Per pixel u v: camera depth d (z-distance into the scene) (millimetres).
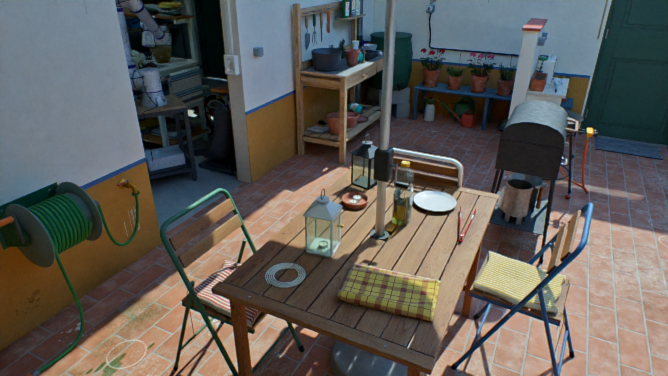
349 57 4361
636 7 4520
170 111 3750
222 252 3112
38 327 2484
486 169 4325
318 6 4361
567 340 2284
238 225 2129
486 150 4746
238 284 1655
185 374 2207
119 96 2662
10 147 2180
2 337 2329
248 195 3850
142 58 4692
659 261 3028
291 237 1931
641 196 3845
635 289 2774
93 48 2458
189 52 7280
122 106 2694
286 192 3900
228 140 4111
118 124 2694
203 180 4105
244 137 3877
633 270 2941
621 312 2595
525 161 2813
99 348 2352
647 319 2546
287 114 4358
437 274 1708
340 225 1838
